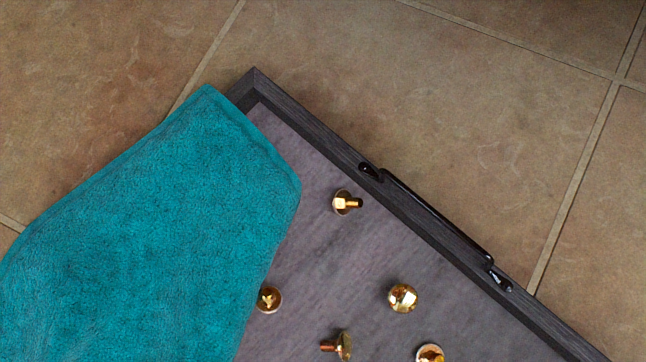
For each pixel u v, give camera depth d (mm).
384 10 522
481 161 471
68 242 423
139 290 429
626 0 504
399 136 483
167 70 523
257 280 424
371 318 427
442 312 424
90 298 406
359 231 448
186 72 520
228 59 521
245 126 458
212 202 438
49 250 419
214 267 421
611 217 448
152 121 508
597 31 497
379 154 480
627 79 482
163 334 417
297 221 455
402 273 435
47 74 532
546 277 438
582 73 487
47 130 514
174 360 402
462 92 491
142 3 548
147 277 432
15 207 494
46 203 493
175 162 448
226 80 514
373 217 451
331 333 426
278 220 433
